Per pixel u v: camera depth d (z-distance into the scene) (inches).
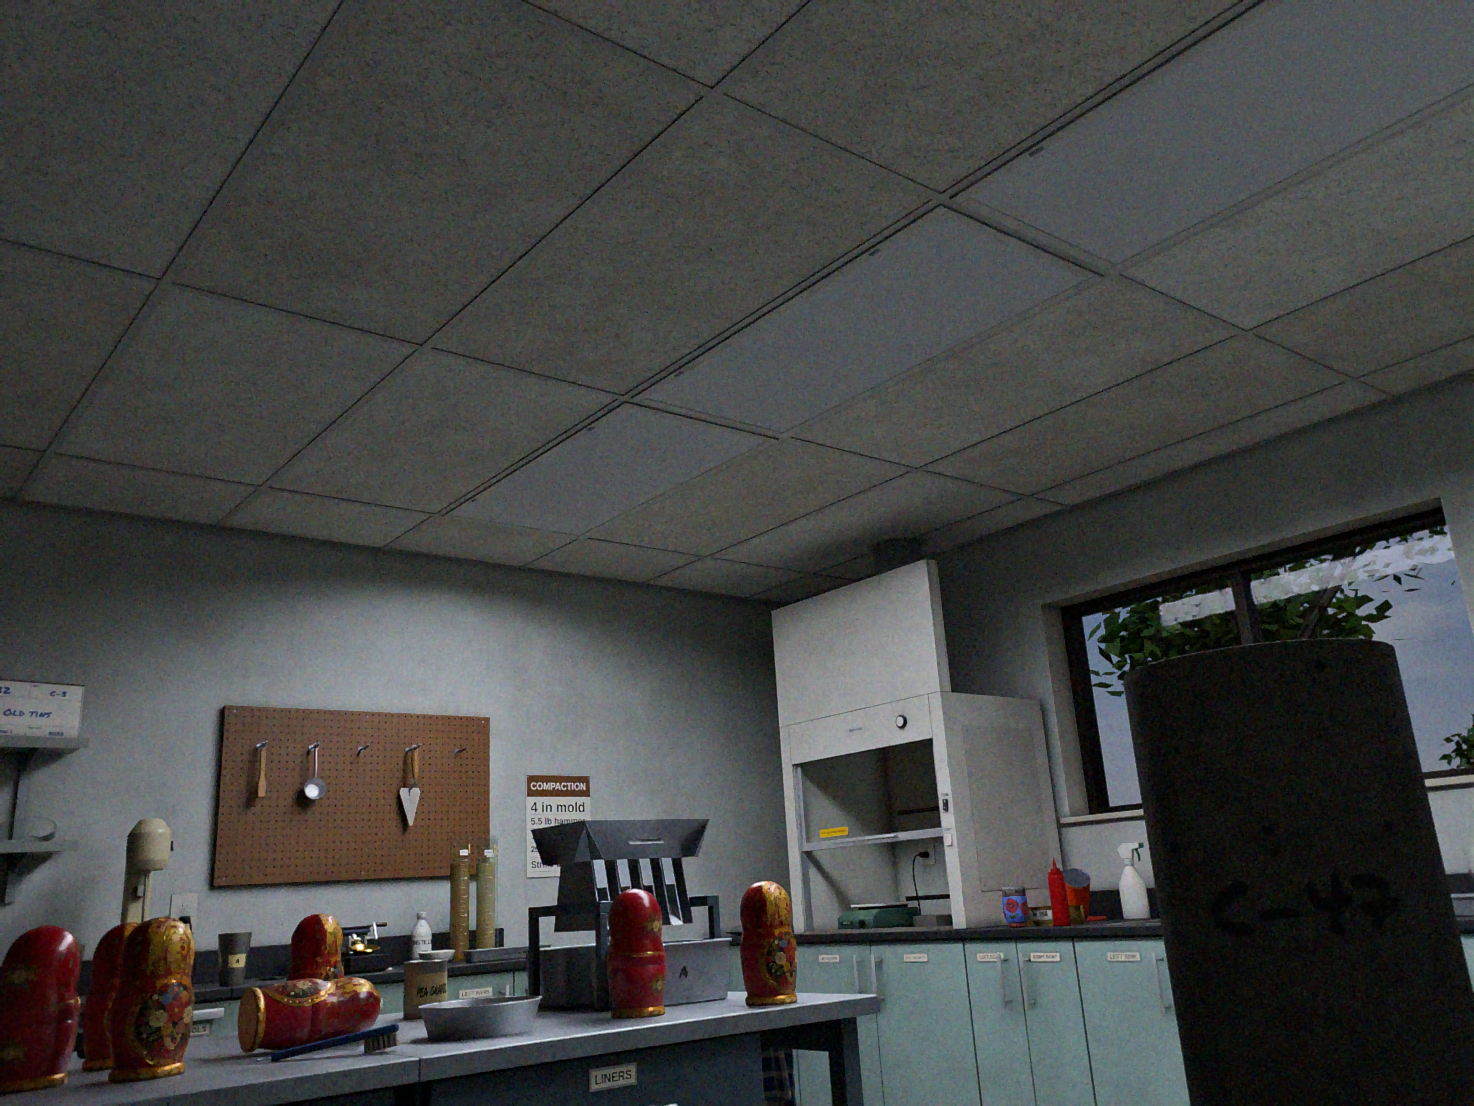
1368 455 154.35
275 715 169.94
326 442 145.07
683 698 216.14
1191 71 88.14
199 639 167.16
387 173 94.30
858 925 183.79
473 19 78.95
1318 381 146.01
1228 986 17.21
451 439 146.46
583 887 90.33
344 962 148.75
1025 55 85.66
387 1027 67.56
